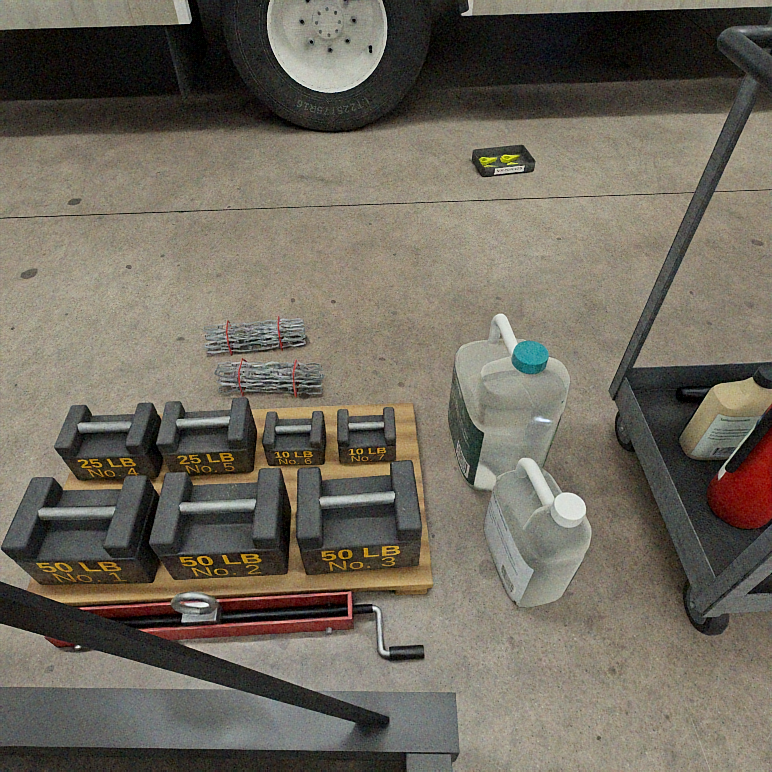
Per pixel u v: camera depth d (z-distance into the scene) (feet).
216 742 2.456
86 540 3.261
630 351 3.673
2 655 3.324
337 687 3.189
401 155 7.195
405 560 3.404
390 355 4.885
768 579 3.119
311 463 3.955
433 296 5.389
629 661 3.258
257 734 2.474
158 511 3.211
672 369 3.877
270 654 3.309
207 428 3.864
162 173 6.976
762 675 3.201
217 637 3.375
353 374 4.746
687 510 3.400
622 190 6.581
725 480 3.233
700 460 3.630
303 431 3.873
